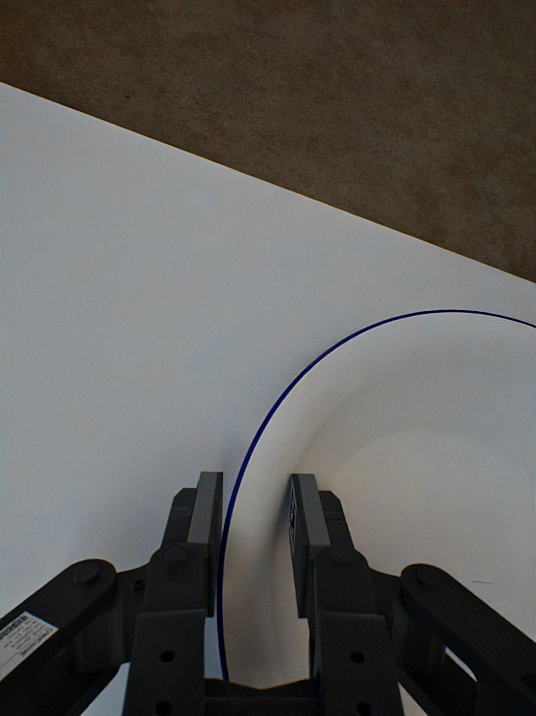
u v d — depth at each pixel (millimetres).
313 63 1413
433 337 179
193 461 184
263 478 146
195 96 1271
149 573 108
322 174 1270
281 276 221
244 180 236
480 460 206
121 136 229
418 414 200
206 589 120
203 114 1255
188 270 212
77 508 170
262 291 216
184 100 1258
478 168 1405
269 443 149
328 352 164
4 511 164
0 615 154
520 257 1317
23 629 92
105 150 225
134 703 74
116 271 204
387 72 1469
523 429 202
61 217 208
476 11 1685
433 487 197
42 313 191
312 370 161
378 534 186
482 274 247
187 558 112
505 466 207
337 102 1377
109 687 154
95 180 218
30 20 1243
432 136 1411
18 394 179
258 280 218
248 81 1331
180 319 203
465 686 106
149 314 201
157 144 232
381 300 228
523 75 1612
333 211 241
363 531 185
